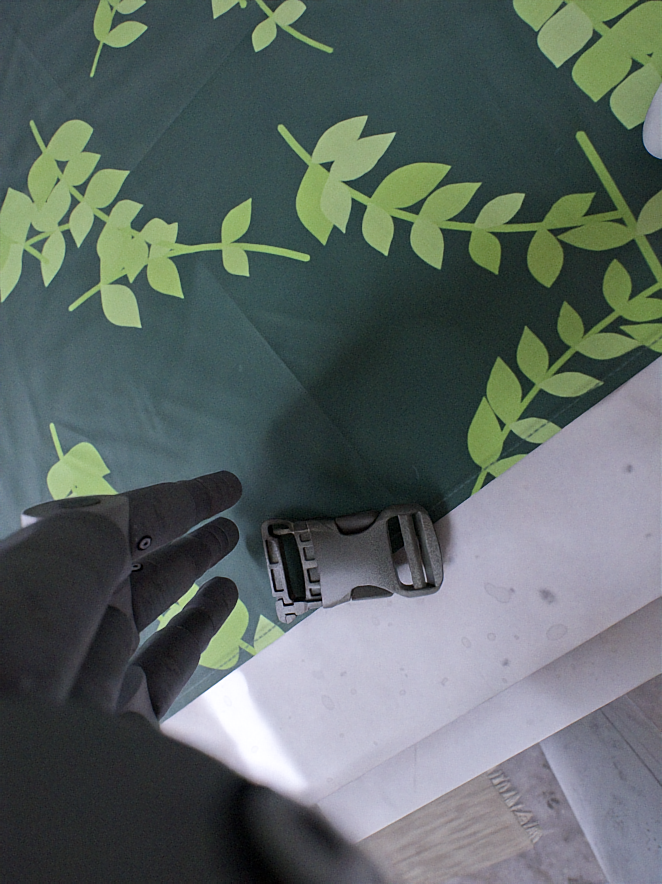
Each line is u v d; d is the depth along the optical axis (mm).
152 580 78
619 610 102
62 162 161
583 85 106
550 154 108
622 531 101
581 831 813
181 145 144
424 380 116
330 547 111
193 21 144
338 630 122
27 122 168
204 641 92
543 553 106
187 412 139
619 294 102
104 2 157
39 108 166
